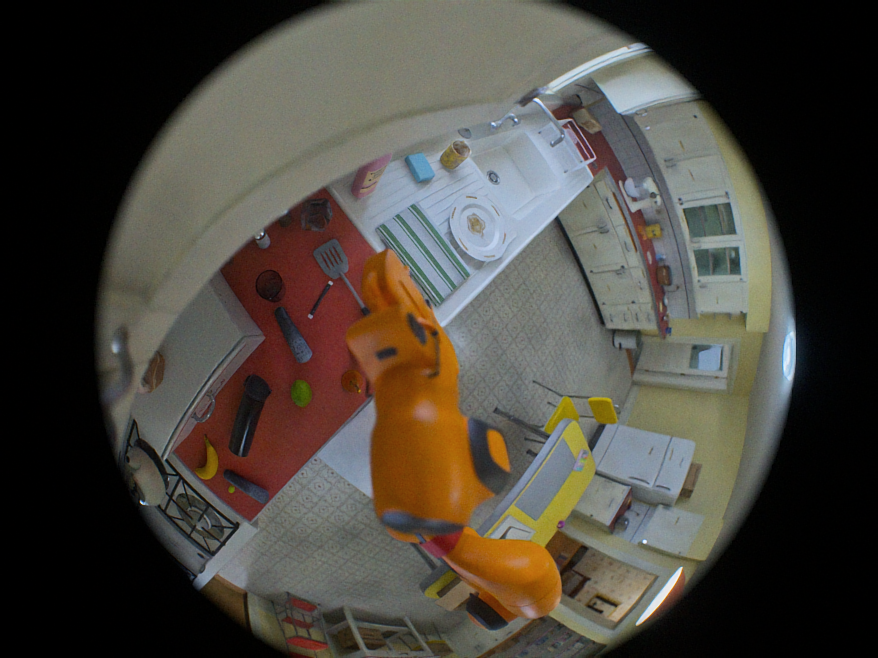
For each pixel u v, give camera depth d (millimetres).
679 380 2916
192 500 358
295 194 144
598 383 3010
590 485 2545
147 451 277
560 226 2485
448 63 96
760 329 1020
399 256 702
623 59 380
